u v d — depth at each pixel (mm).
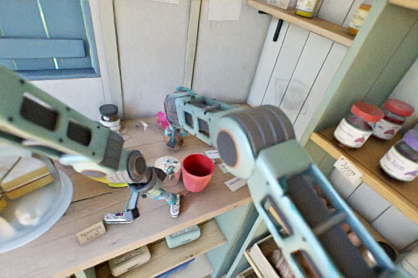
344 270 238
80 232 563
